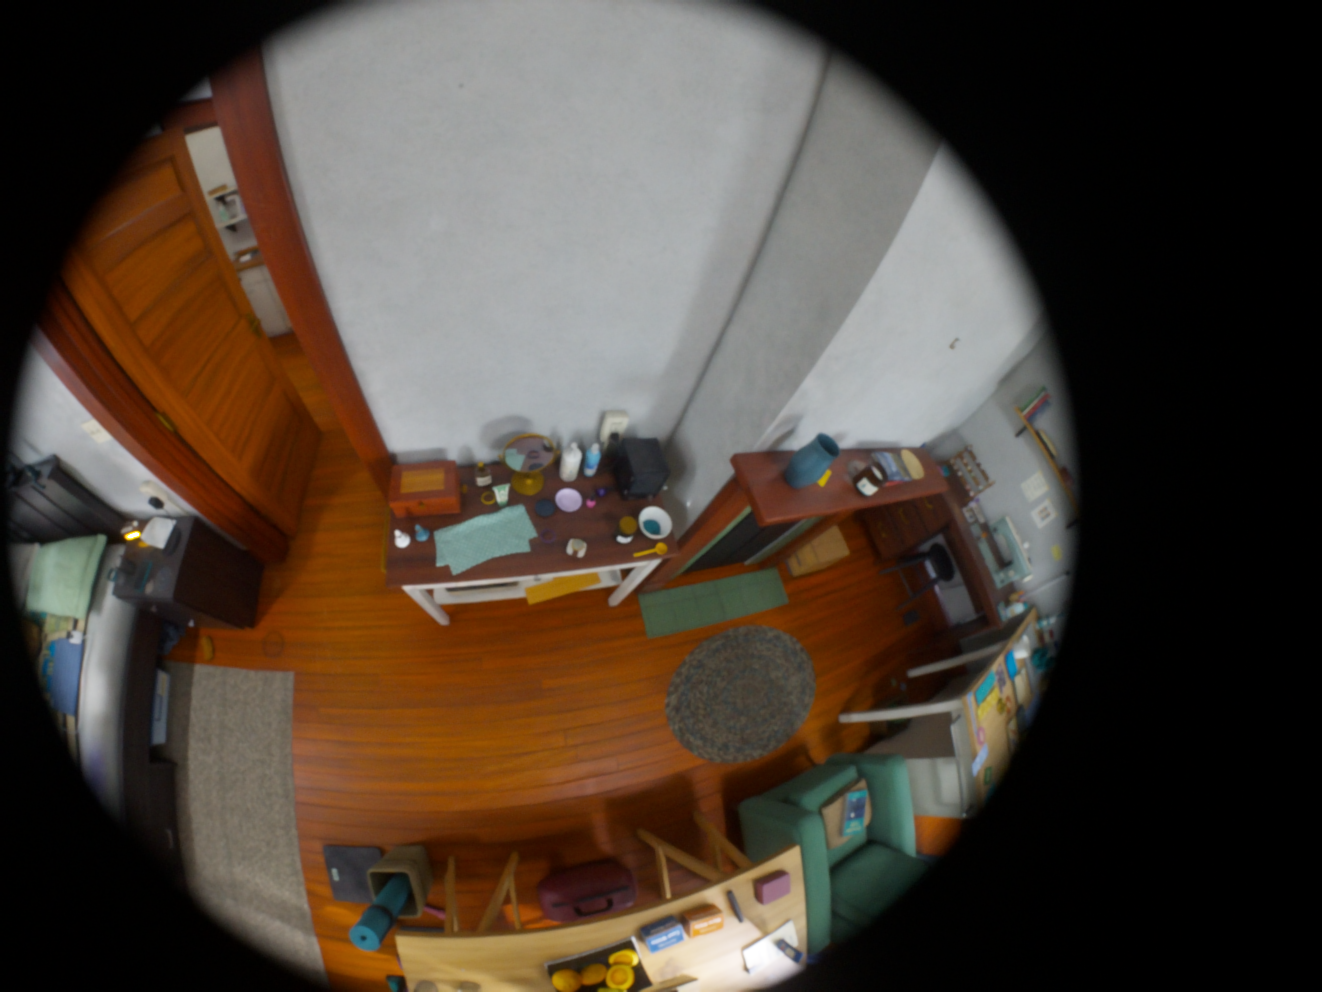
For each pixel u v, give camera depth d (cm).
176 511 116.5
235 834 90.3
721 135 42.8
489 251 62.8
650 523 112.7
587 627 168.3
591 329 83.4
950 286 37.5
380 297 67.0
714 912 49.5
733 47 26.9
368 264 59.8
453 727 138.9
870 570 191.1
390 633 159.4
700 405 105.2
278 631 152.1
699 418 106.8
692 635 167.7
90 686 68.7
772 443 81.6
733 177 50.3
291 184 41.3
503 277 68.5
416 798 119.5
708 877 69.6
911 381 63.1
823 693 148.7
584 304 76.9
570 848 111.8
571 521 113.7
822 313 53.2
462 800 121.3
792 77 29.1
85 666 71.7
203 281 96.1
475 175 48.9
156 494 98.3
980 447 131.3
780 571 189.1
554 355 89.3
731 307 79.5
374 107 34.4
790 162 45.3
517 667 156.1
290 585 166.2
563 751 136.3
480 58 30.6
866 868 57.9
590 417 112.3
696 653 162.2
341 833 104.7
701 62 30.7
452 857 104.8
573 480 122.3
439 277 66.0
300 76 25.2
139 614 107.7
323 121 33.7
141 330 69.4
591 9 23.8
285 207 43.4
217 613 124.6
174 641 132.7
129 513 109.1
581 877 96.0
